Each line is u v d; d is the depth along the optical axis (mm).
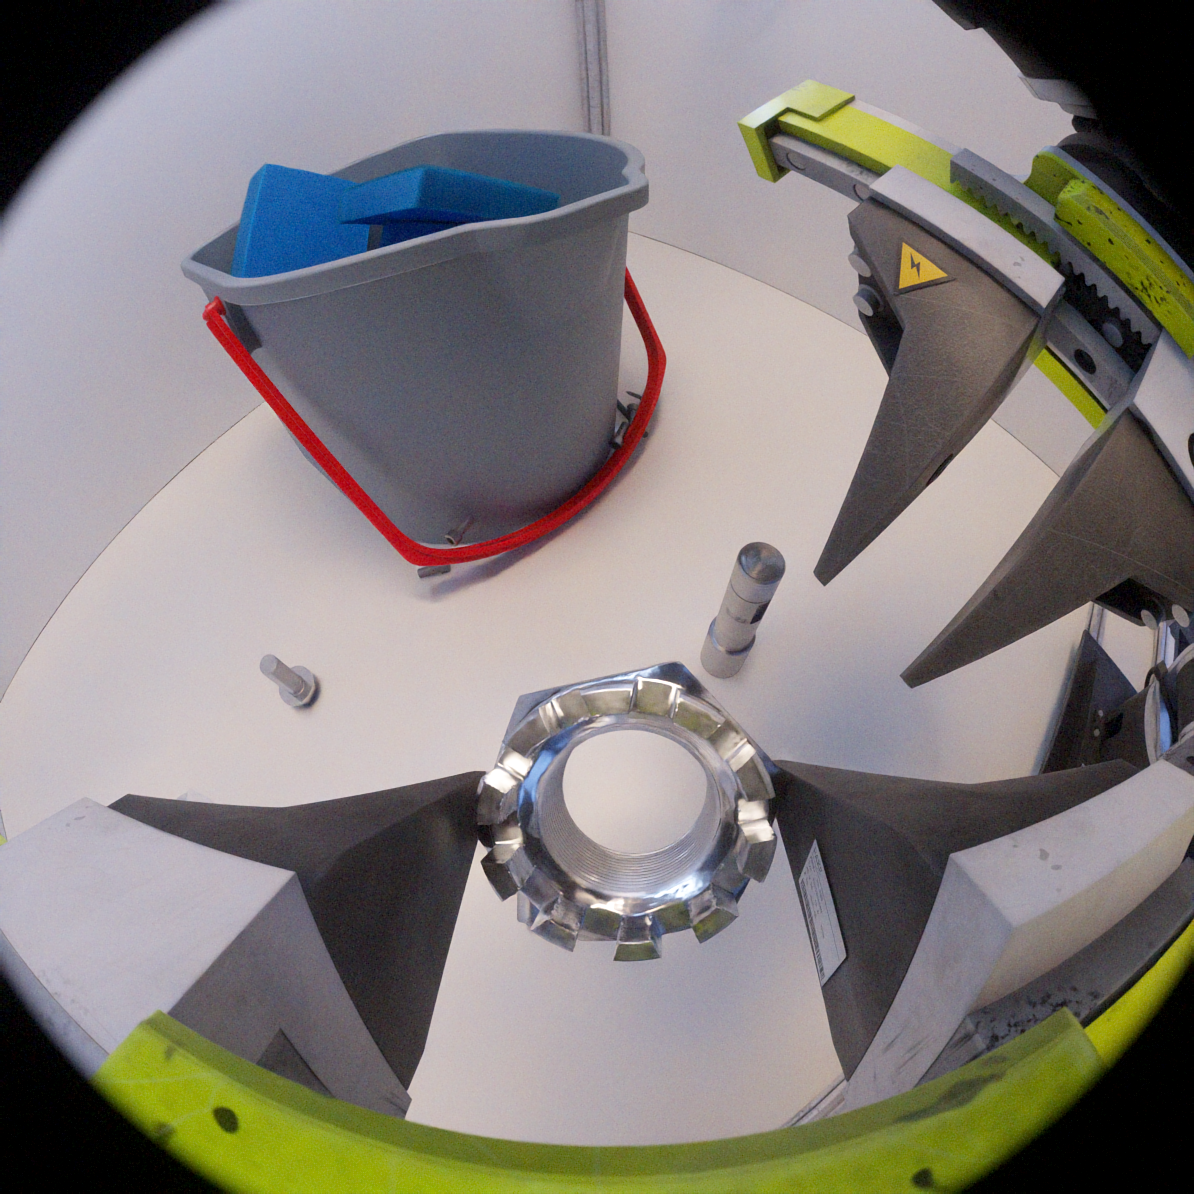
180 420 474
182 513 476
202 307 407
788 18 264
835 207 467
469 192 269
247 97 245
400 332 240
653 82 463
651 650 378
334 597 411
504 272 229
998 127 219
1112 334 51
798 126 80
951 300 60
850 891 50
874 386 520
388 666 379
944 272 60
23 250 141
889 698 349
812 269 563
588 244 239
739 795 79
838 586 397
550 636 387
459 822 78
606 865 92
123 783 323
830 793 61
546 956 278
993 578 70
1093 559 52
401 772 340
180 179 268
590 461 426
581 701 84
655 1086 225
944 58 187
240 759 342
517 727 75
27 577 361
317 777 337
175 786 327
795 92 78
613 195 209
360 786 335
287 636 394
